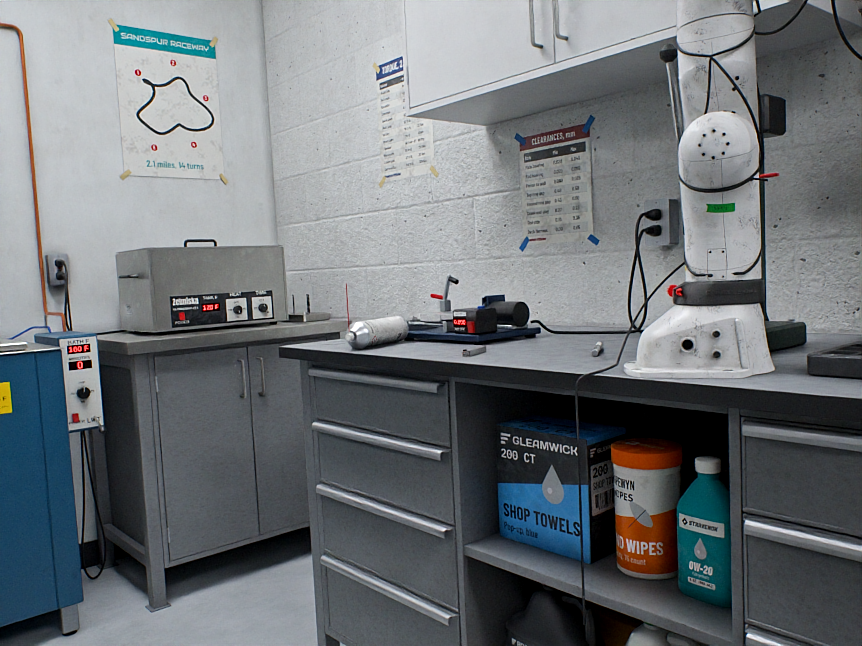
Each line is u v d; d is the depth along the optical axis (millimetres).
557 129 2153
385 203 2787
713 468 1228
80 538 2894
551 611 1508
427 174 2595
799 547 1022
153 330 2591
